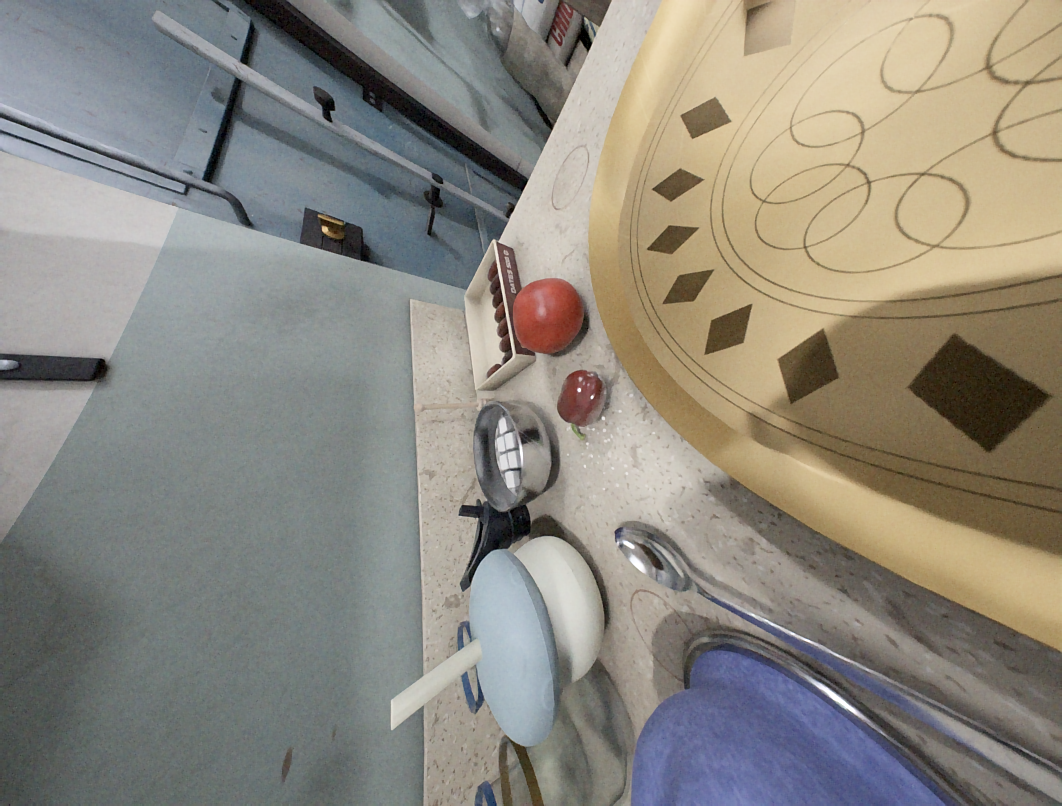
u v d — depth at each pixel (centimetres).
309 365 29.7
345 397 30.3
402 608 25.4
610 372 17.2
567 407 16.3
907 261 7.8
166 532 20.2
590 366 18.8
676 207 13.3
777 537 10.2
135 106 39.9
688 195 12.8
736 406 10.9
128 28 44.6
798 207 9.6
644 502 14.9
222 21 55.8
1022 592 6.3
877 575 8.4
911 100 8.0
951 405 7.2
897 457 7.8
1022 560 6.6
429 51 91.3
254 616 20.7
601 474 17.7
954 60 7.6
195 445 22.6
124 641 17.9
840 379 8.6
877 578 8.4
